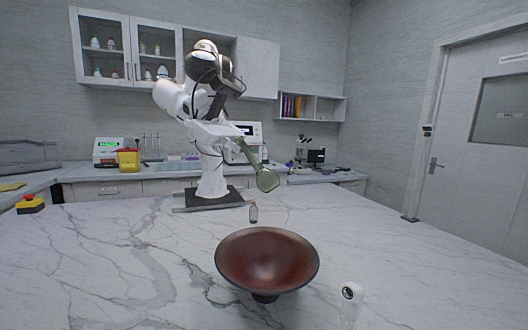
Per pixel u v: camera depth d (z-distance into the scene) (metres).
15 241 0.693
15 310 0.447
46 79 1.740
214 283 0.562
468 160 1.647
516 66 1.370
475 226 1.616
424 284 0.584
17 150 1.378
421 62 1.882
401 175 2.109
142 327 0.431
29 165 1.454
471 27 1.530
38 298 0.482
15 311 0.444
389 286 0.574
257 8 2.224
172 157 2.096
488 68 1.507
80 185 1.471
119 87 1.772
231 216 0.967
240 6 2.161
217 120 0.564
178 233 0.802
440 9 1.714
